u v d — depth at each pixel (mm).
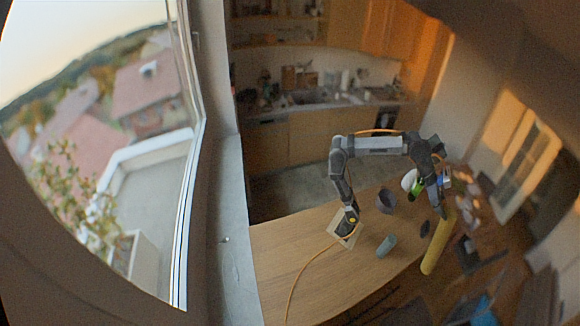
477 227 1021
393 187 1009
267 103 1969
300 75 2287
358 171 2664
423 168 465
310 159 2527
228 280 711
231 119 1384
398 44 2082
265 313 551
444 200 478
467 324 771
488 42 1298
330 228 802
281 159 2328
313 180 2486
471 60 1700
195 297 528
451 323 988
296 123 2072
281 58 2078
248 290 686
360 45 1953
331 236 786
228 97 1263
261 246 733
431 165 448
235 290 686
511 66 1260
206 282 684
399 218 856
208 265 742
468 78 1849
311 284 638
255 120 1852
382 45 2032
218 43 998
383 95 2559
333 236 779
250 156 2113
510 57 1082
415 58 2326
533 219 1484
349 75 2562
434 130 2814
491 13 1065
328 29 1737
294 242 758
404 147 455
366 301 1439
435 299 1344
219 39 984
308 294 610
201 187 920
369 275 660
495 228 1065
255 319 614
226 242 830
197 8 800
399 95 2723
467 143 2113
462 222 1159
